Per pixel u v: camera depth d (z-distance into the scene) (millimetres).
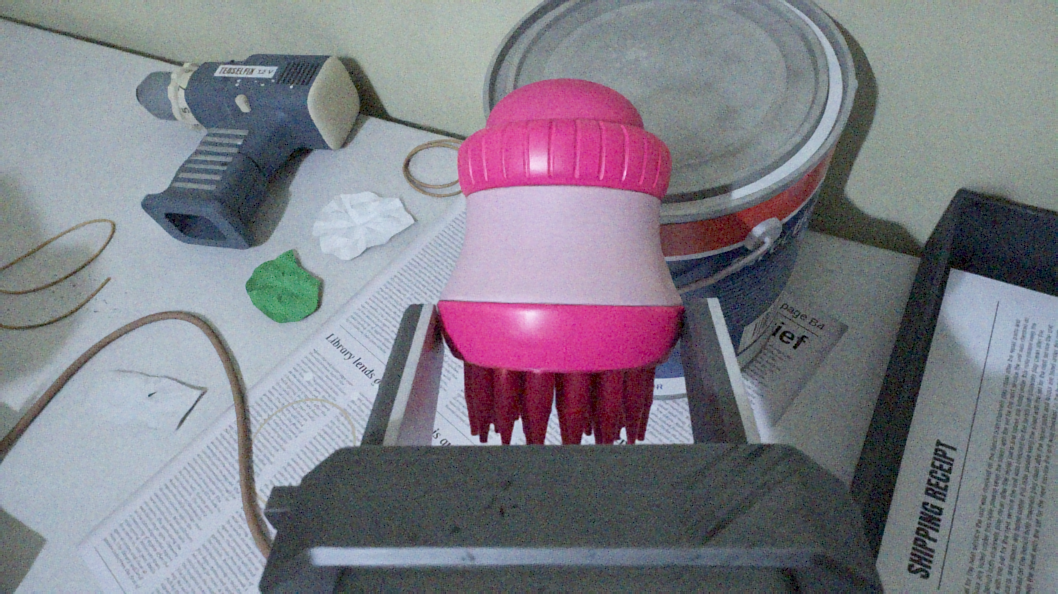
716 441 148
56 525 435
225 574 403
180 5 630
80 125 646
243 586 398
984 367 399
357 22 540
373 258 514
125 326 504
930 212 449
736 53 311
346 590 117
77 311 526
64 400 484
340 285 505
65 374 489
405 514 124
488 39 492
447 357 460
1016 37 336
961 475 370
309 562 120
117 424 468
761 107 291
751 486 124
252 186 526
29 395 490
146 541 421
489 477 128
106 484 445
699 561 116
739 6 328
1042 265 415
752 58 308
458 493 126
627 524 120
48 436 470
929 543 354
